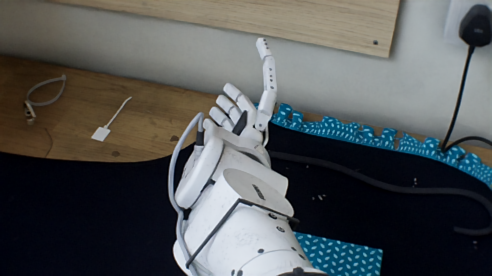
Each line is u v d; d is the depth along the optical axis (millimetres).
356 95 1123
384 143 1077
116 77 1191
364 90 1113
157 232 909
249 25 1072
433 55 1040
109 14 1142
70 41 1199
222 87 1181
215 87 1185
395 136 1105
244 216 574
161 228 915
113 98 1142
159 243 893
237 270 533
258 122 787
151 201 954
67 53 1218
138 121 1096
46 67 1205
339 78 1111
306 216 949
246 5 1051
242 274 526
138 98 1145
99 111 1111
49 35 1202
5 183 962
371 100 1122
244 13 1061
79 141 1048
